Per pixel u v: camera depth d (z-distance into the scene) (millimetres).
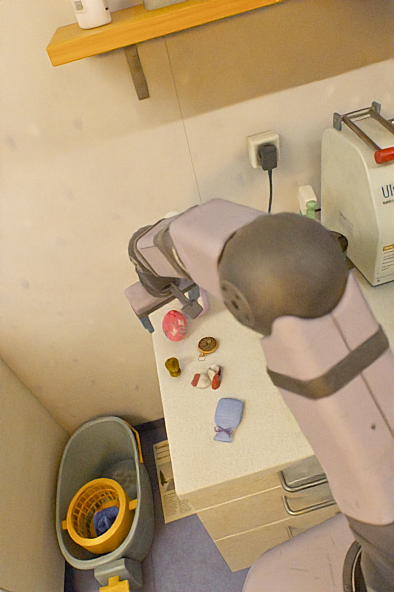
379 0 784
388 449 267
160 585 1230
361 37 822
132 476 1499
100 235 1001
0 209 904
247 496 783
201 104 844
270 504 838
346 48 830
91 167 884
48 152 844
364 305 266
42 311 1121
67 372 1309
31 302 1093
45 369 1278
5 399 1160
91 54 560
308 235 250
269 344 276
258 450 675
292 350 254
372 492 267
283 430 692
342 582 427
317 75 854
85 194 923
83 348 1251
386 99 920
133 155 886
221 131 891
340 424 259
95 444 1461
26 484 1138
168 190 959
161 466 1507
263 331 271
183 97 828
